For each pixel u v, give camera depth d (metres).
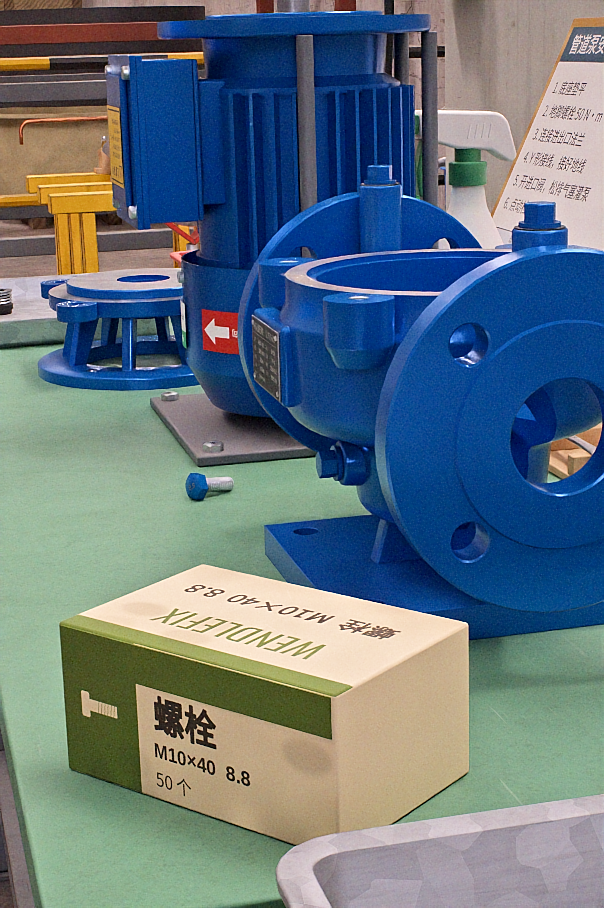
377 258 0.924
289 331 0.833
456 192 1.368
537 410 0.811
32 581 0.926
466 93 2.093
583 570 0.747
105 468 1.165
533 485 0.737
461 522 0.726
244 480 1.123
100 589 0.909
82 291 1.450
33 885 0.618
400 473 0.714
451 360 0.707
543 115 1.631
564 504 0.735
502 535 0.732
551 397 0.796
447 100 2.165
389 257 0.927
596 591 0.751
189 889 0.587
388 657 0.621
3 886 2.168
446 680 0.647
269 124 1.157
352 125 1.154
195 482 1.075
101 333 1.568
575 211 1.487
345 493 1.085
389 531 0.879
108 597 0.896
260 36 1.118
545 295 0.711
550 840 0.504
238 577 0.717
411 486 0.716
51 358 1.504
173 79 1.147
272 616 0.668
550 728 0.713
